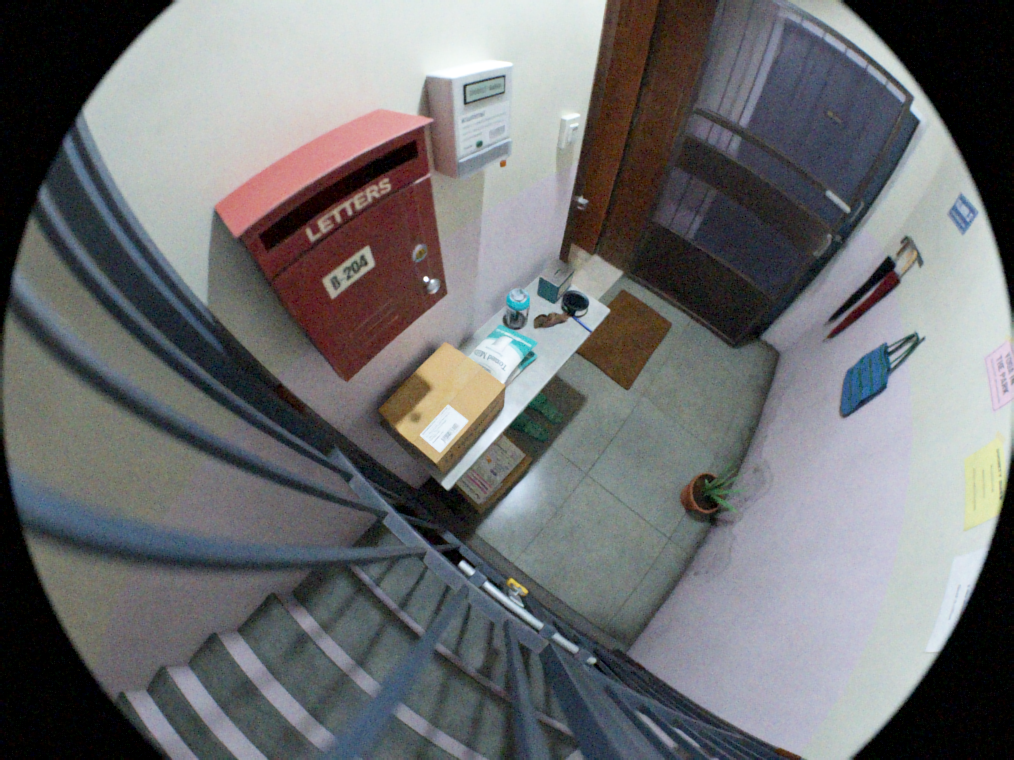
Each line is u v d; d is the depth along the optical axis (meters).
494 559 1.469
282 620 0.844
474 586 0.499
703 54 0.824
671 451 1.701
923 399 0.468
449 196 0.563
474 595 0.492
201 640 0.593
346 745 0.055
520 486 1.611
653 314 2.072
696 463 1.673
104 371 0.077
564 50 0.451
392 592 1.220
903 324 0.673
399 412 0.768
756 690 0.472
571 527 1.531
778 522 0.992
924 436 0.419
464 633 1.162
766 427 1.625
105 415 0.216
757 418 1.795
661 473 1.650
